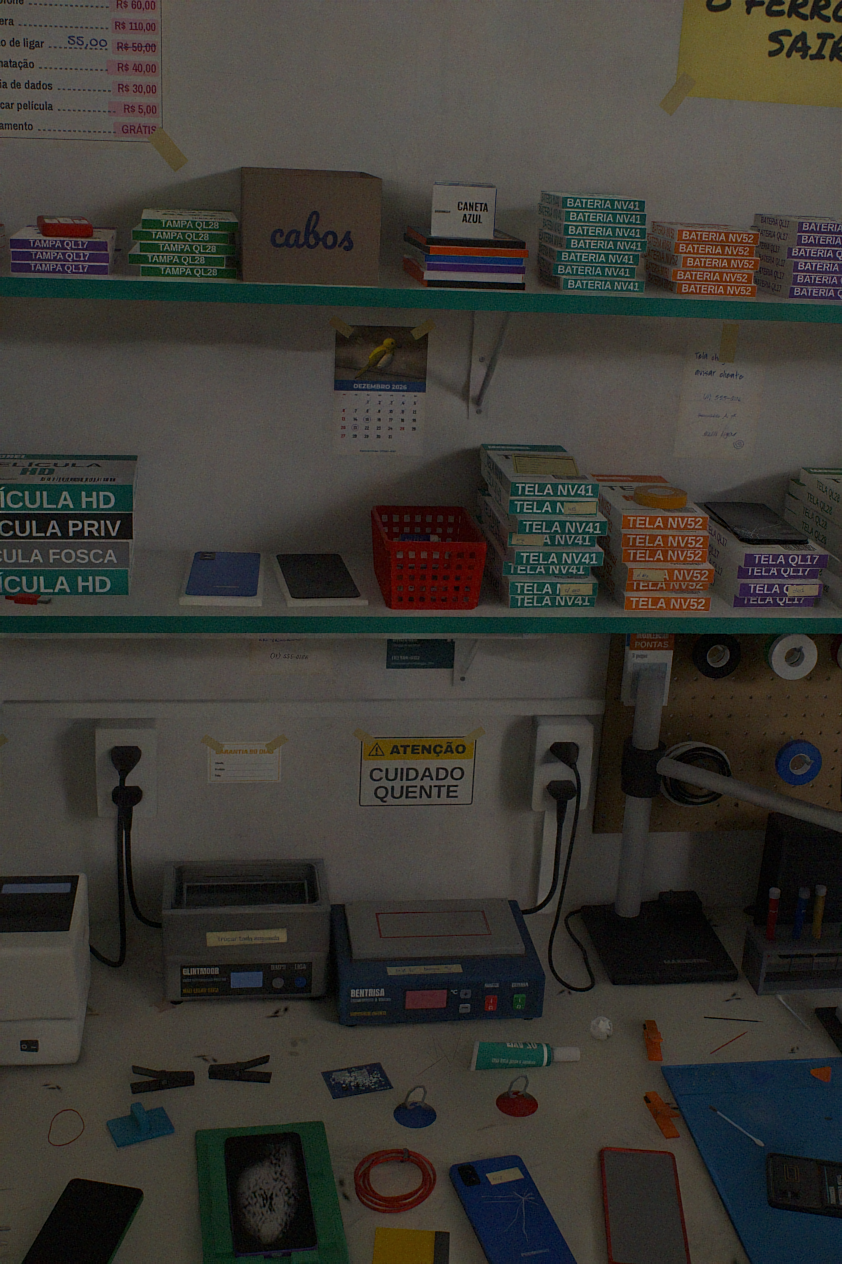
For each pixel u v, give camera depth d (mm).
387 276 1488
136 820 1773
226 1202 1333
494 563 1610
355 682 1764
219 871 1728
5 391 1595
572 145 1587
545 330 1652
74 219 1423
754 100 1596
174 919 1617
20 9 1469
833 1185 1401
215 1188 1350
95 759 1707
